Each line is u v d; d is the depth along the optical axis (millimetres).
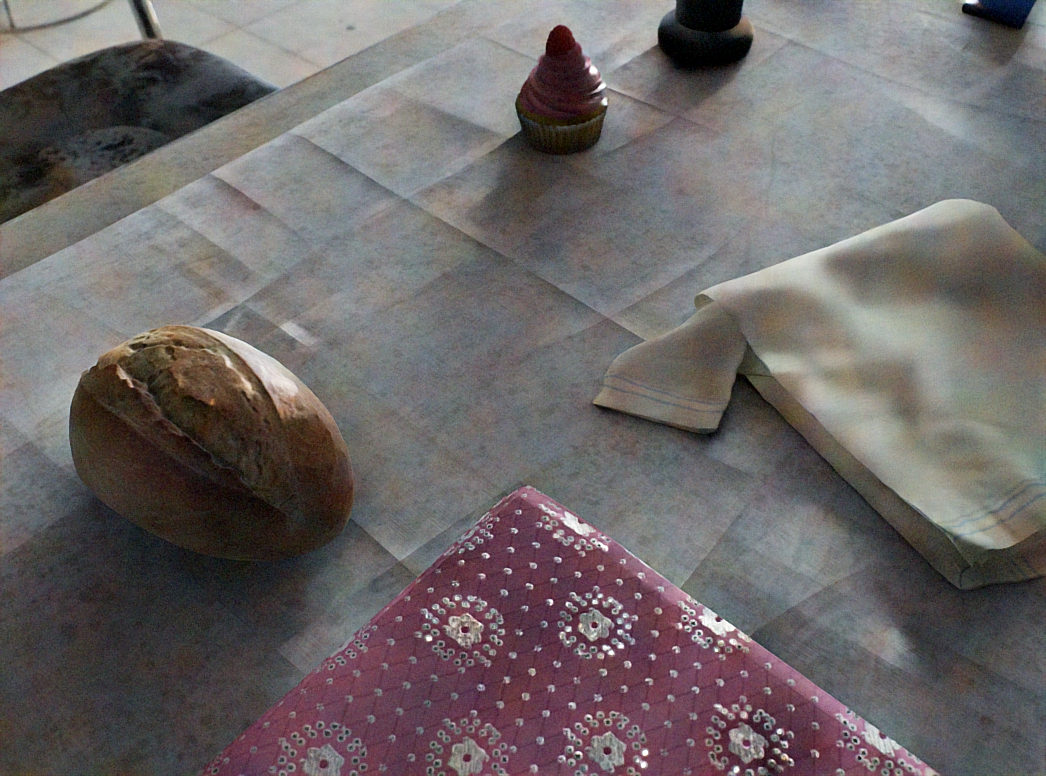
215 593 445
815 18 826
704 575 447
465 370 542
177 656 423
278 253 618
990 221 589
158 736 399
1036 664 414
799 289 556
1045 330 545
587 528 444
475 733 376
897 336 541
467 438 507
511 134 709
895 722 397
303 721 383
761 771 365
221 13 1957
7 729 400
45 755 393
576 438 506
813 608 434
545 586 421
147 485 413
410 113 728
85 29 1917
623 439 505
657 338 545
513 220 638
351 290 592
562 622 409
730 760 368
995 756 386
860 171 671
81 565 456
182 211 645
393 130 713
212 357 437
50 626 433
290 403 435
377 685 391
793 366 524
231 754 376
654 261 606
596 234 626
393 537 465
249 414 423
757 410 518
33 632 431
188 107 878
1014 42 792
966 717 398
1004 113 718
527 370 541
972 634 424
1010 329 547
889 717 398
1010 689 406
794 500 476
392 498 481
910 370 517
